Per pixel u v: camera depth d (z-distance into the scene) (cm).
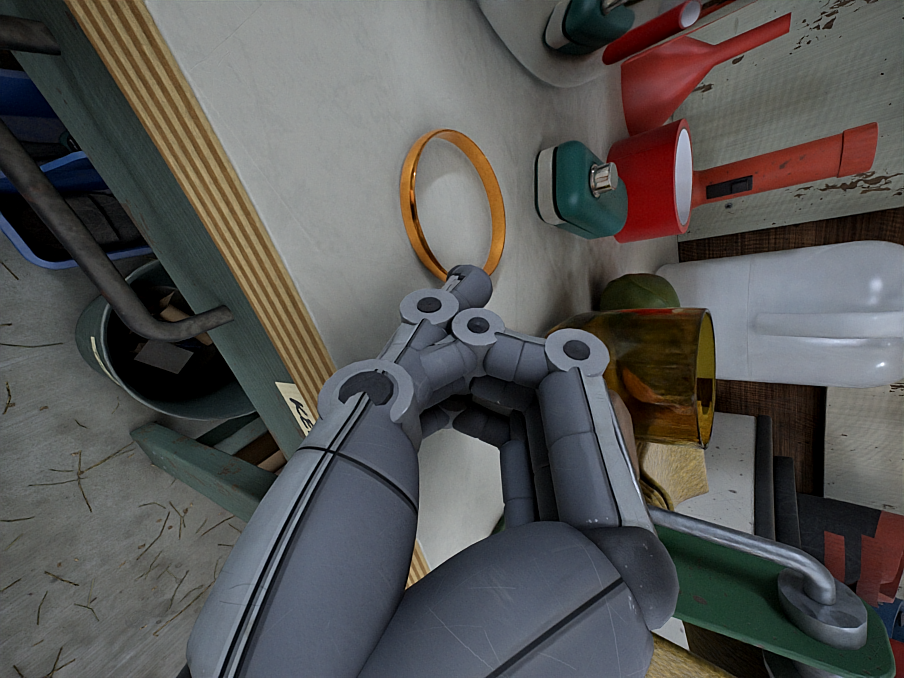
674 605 6.8
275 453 86.4
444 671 5.4
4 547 69.2
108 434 77.4
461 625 5.8
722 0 18.1
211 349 89.3
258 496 46.1
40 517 71.8
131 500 80.3
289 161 11.4
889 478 59.1
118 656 80.7
